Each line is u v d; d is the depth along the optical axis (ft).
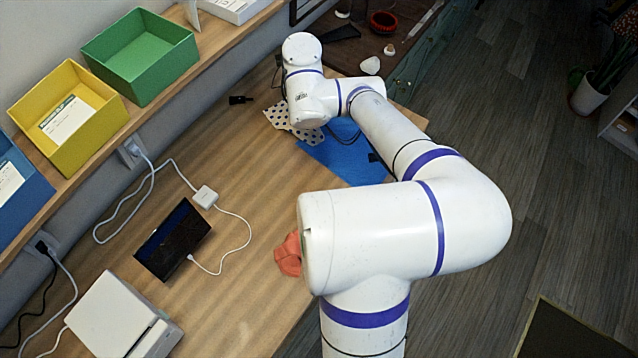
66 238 3.272
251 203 3.762
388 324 1.383
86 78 2.338
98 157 2.200
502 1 11.292
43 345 2.842
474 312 6.150
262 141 4.151
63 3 2.101
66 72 2.332
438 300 6.248
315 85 2.956
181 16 2.931
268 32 4.617
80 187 3.157
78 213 3.284
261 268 3.430
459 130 8.203
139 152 3.271
